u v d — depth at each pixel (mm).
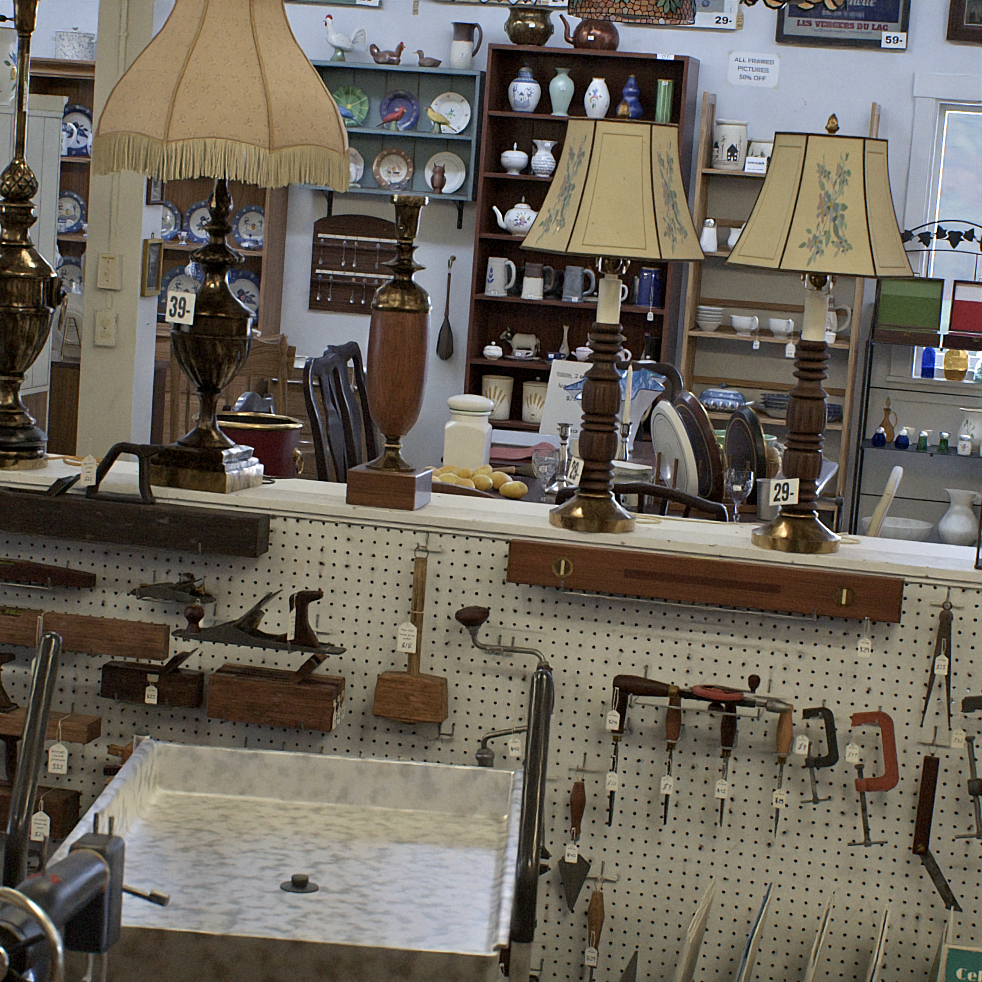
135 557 4720
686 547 4473
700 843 4543
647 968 4592
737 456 7346
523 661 4577
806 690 4468
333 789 3908
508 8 10453
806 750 4421
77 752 4792
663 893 4569
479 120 10615
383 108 10817
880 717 4394
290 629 4501
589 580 4462
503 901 3167
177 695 4646
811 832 4496
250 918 3311
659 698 4529
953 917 4457
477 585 4579
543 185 10704
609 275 4510
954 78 10287
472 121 10760
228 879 3479
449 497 4835
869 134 10096
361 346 10999
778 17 10393
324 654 4628
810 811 4492
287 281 11038
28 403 8900
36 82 11002
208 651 4709
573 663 4556
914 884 4465
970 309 10276
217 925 3271
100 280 8042
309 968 2995
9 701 4690
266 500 4637
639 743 4547
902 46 10303
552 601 4551
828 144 4326
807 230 4314
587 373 4528
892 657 4427
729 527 4699
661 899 4571
